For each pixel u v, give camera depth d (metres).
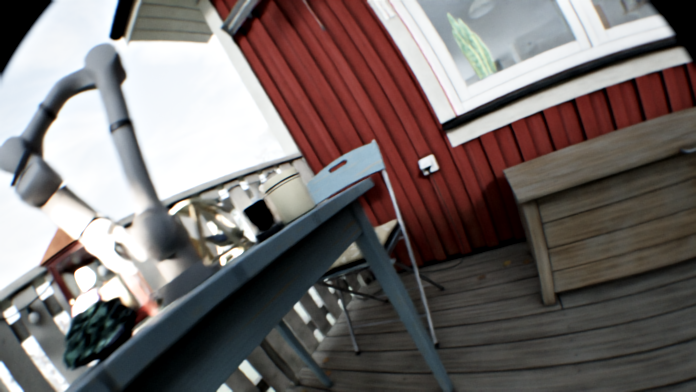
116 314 0.204
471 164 1.158
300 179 0.457
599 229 0.562
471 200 1.238
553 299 0.746
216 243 0.473
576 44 0.626
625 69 0.532
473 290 1.117
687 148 0.286
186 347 0.204
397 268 1.715
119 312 0.212
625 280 0.601
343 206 0.380
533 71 0.793
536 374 0.586
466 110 1.045
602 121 0.724
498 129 1.002
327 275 0.974
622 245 0.538
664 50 0.362
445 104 1.036
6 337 0.320
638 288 0.539
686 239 0.392
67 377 0.452
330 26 1.041
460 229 1.355
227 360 0.233
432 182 1.290
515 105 0.889
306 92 1.330
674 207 0.388
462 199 1.280
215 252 0.994
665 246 0.448
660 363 0.339
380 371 0.982
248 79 1.405
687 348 0.296
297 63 1.241
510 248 1.232
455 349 0.868
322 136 1.433
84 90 0.241
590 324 0.588
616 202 0.500
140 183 0.291
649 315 0.450
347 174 1.075
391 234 1.017
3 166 0.155
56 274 0.314
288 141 1.553
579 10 0.521
